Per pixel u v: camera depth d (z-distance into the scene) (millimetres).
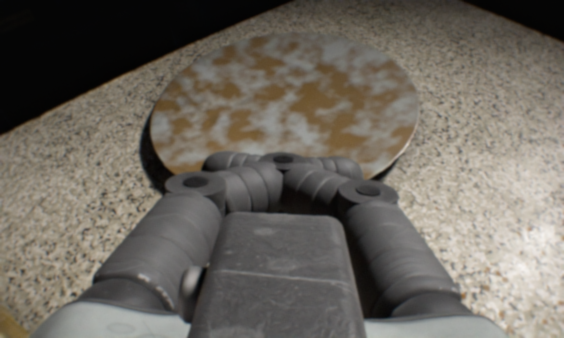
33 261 248
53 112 360
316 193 122
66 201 282
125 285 72
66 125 344
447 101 324
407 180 271
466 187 262
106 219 268
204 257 95
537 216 241
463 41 386
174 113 324
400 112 302
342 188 117
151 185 286
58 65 1893
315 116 313
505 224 240
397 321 61
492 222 242
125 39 2042
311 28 422
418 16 427
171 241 88
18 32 1445
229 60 373
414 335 57
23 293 232
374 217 101
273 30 426
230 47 383
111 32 1976
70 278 238
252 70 364
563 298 204
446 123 306
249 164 133
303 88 339
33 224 270
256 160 139
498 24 407
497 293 210
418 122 309
